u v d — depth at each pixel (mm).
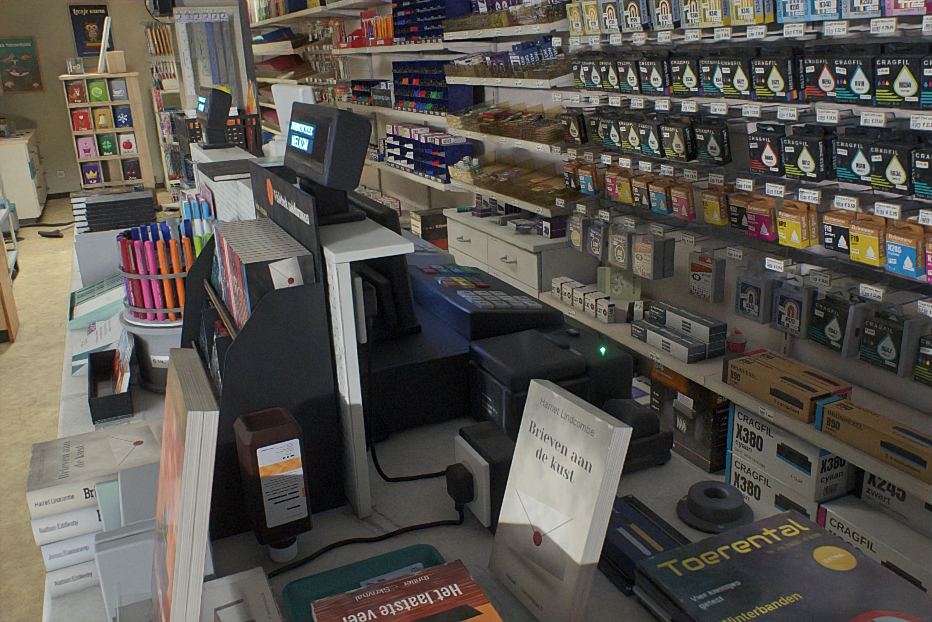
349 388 943
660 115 2662
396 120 5684
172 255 1335
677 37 2854
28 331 5048
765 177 2523
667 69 2604
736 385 2385
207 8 4776
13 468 3327
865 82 1946
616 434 719
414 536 957
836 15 2007
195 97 4879
